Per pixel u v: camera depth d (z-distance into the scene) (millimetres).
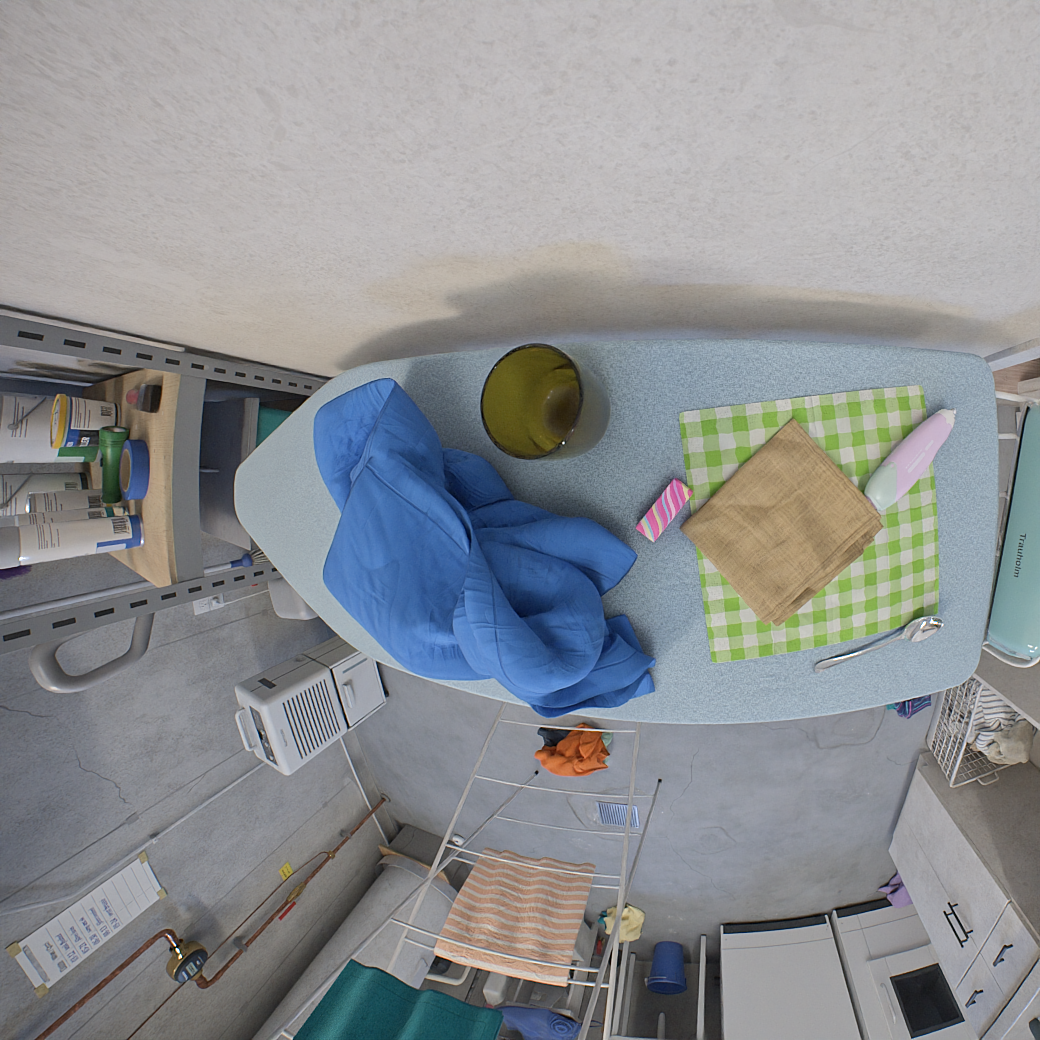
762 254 257
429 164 128
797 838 1022
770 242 239
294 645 870
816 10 71
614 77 102
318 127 78
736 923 948
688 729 1080
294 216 122
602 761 1002
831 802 1043
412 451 185
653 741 1073
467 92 93
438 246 205
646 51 91
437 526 180
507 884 432
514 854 524
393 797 992
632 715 263
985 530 278
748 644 269
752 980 627
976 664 267
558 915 383
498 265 248
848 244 233
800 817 1035
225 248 116
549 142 134
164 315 148
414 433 190
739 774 1061
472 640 155
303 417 281
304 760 541
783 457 276
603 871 989
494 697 263
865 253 243
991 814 644
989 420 285
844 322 396
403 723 1047
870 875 983
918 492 279
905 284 285
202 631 501
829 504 273
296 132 75
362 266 201
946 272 252
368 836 800
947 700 1080
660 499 266
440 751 1040
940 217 183
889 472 262
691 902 970
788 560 270
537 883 451
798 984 590
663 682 266
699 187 180
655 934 932
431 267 231
